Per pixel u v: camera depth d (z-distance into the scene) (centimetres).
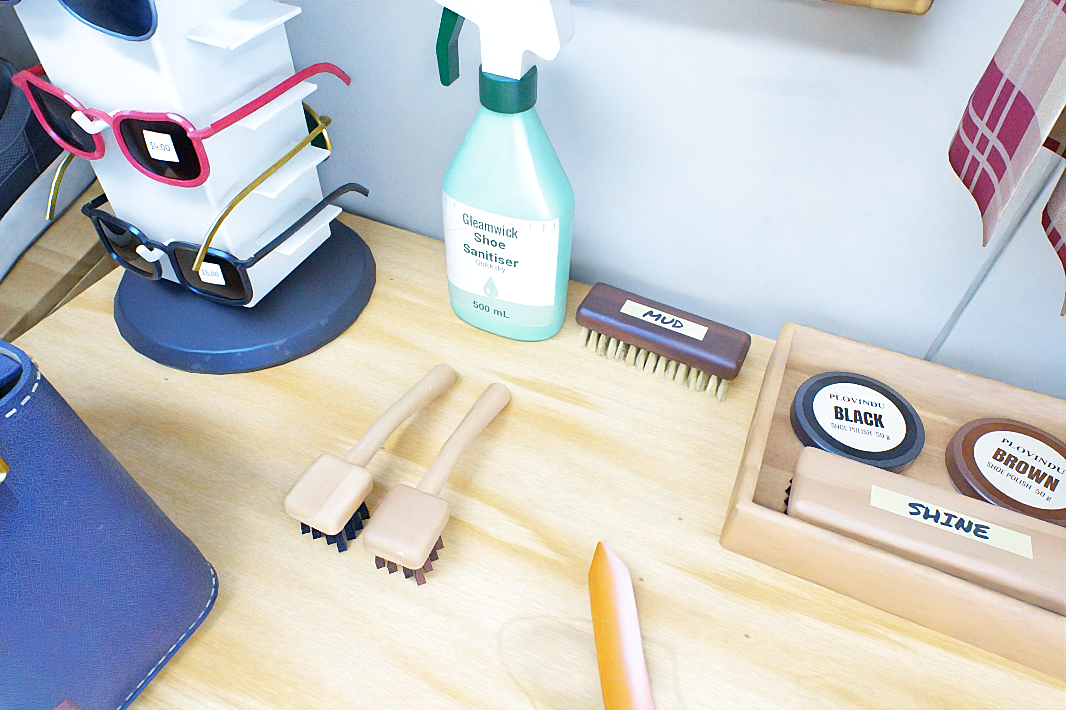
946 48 38.3
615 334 49.2
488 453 45.3
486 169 43.6
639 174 50.7
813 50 40.9
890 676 36.4
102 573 29.6
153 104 39.1
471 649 36.6
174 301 51.4
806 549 37.9
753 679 36.1
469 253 48.2
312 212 48.8
